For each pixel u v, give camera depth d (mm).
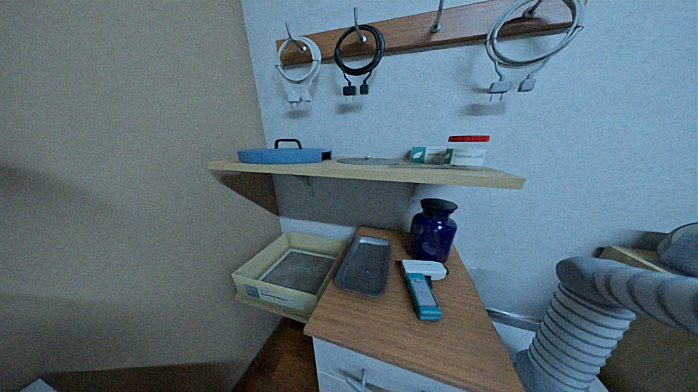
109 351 329
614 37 327
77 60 262
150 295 377
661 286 201
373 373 293
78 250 283
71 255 277
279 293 479
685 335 311
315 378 691
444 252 410
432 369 232
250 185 595
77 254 282
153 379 400
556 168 425
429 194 537
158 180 366
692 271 333
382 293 330
